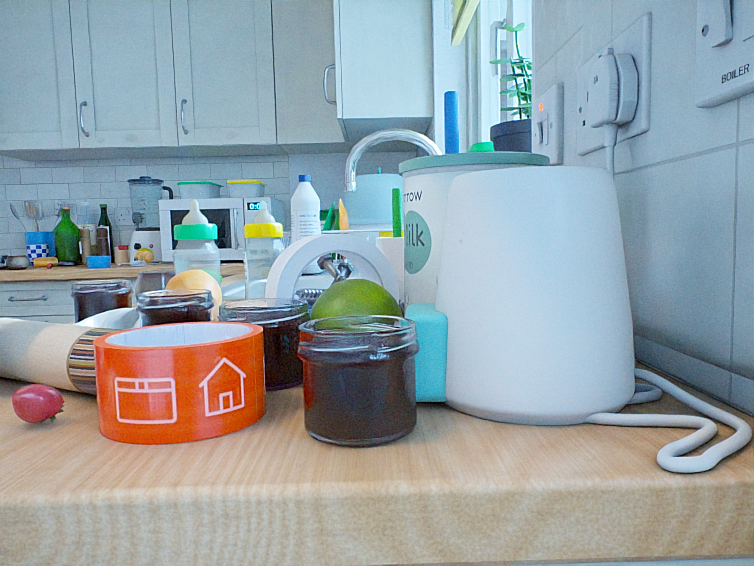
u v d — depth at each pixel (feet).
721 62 1.073
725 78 1.060
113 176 9.206
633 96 1.437
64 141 8.106
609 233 1.052
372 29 6.403
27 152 8.343
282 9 7.979
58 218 9.257
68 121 8.082
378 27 6.402
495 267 1.039
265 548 0.810
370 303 1.379
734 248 1.096
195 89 8.085
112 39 8.012
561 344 1.007
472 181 1.084
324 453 0.928
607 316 1.034
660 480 0.811
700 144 1.201
